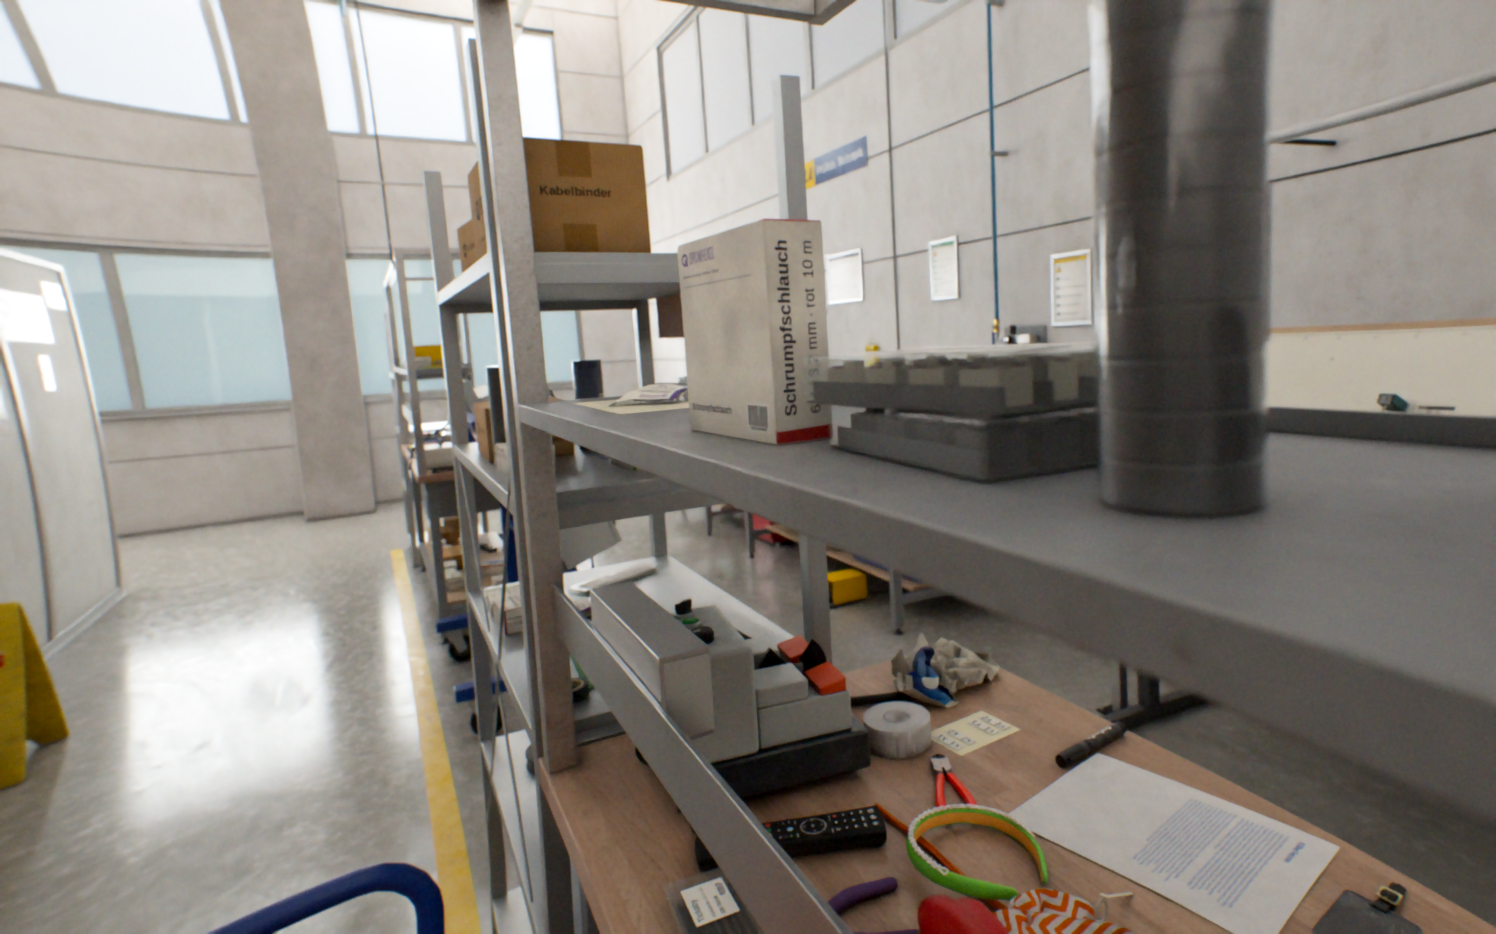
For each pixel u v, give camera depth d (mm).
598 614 969
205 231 7878
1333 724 187
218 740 3471
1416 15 2630
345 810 2844
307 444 7839
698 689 787
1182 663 220
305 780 3068
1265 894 892
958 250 4565
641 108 9054
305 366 7795
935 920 766
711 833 653
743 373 594
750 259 567
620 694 878
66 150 7530
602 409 959
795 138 1393
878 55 5118
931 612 4383
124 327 7712
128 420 7733
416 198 8621
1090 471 405
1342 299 2837
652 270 1293
